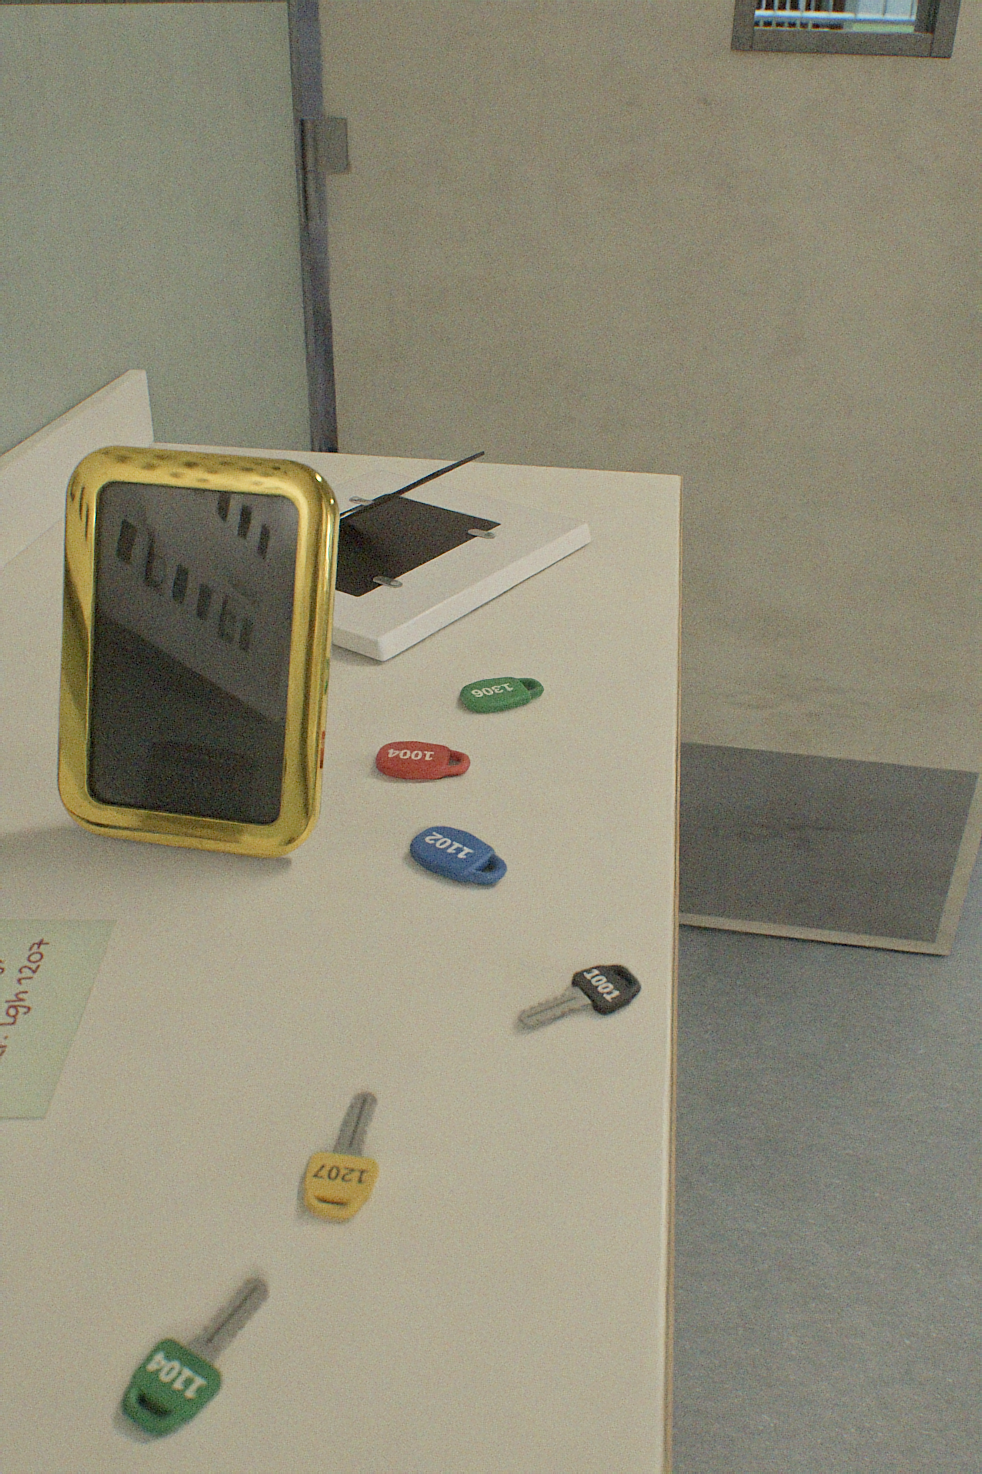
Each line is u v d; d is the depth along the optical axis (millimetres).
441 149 1415
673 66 1334
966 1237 1444
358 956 495
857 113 1328
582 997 472
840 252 1400
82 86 893
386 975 485
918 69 1298
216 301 1204
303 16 3117
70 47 870
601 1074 443
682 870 1861
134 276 1012
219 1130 418
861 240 1390
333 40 1376
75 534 534
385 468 998
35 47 823
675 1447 1226
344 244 1486
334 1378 343
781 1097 1624
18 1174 400
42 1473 319
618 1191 400
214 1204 392
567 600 788
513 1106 430
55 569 813
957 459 1494
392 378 1558
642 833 571
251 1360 347
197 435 1186
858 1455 1222
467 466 1006
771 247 1409
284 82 1351
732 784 1772
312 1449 326
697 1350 1316
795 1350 1318
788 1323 1345
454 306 1501
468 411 1564
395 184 1442
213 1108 426
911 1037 1723
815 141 1348
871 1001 1784
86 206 917
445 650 725
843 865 1810
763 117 1345
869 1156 1543
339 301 1521
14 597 775
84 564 535
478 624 756
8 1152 407
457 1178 403
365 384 1568
